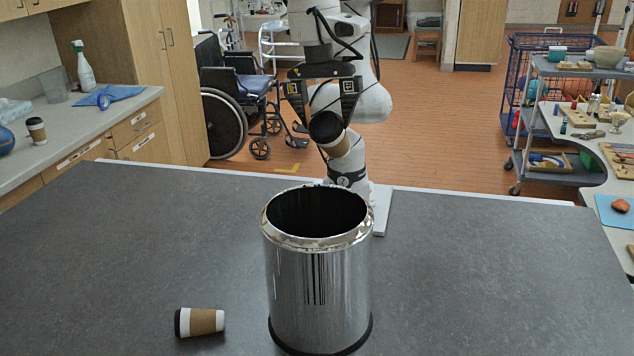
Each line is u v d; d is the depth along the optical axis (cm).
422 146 392.7
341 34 74.7
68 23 259.2
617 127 223.3
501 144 391.1
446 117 447.0
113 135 230.5
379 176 349.8
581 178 306.6
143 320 111.1
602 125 233.1
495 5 531.5
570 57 302.4
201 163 350.1
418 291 116.6
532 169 315.9
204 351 102.4
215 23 457.5
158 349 103.3
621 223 159.4
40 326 110.5
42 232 144.7
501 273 121.4
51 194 165.2
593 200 173.5
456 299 113.7
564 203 149.9
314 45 77.2
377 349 101.4
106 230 144.5
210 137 372.3
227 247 134.9
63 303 117.0
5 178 171.8
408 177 347.0
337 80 560.1
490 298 113.7
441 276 121.1
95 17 253.5
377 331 105.8
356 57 78.4
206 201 157.6
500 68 581.3
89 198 161.9
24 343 106.1
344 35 74.5
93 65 268.1
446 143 396.3
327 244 85.9
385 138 409.3
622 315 107.6
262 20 497.1
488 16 538.5
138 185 168.8
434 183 338.0
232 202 156.5
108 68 266.6
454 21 548.8
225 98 354.5
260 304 114.4
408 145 395.3
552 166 316.5
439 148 388.3
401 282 119.7
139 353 102.5
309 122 86.9
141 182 170.7
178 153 316.2
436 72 575.3
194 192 163.1
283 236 87.8
